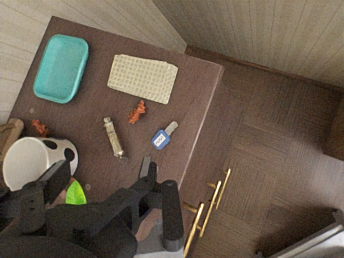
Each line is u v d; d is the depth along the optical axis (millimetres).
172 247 127
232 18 728
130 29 766
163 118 402
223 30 854
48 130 450
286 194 1053
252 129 1135
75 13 559
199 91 394
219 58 1225
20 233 120
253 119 1142
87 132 434
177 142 389
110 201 149
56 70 471
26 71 495
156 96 388
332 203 1005
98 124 431
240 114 1045
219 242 1088
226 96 577
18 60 473
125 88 397
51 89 466
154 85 384
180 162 382
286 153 1081
